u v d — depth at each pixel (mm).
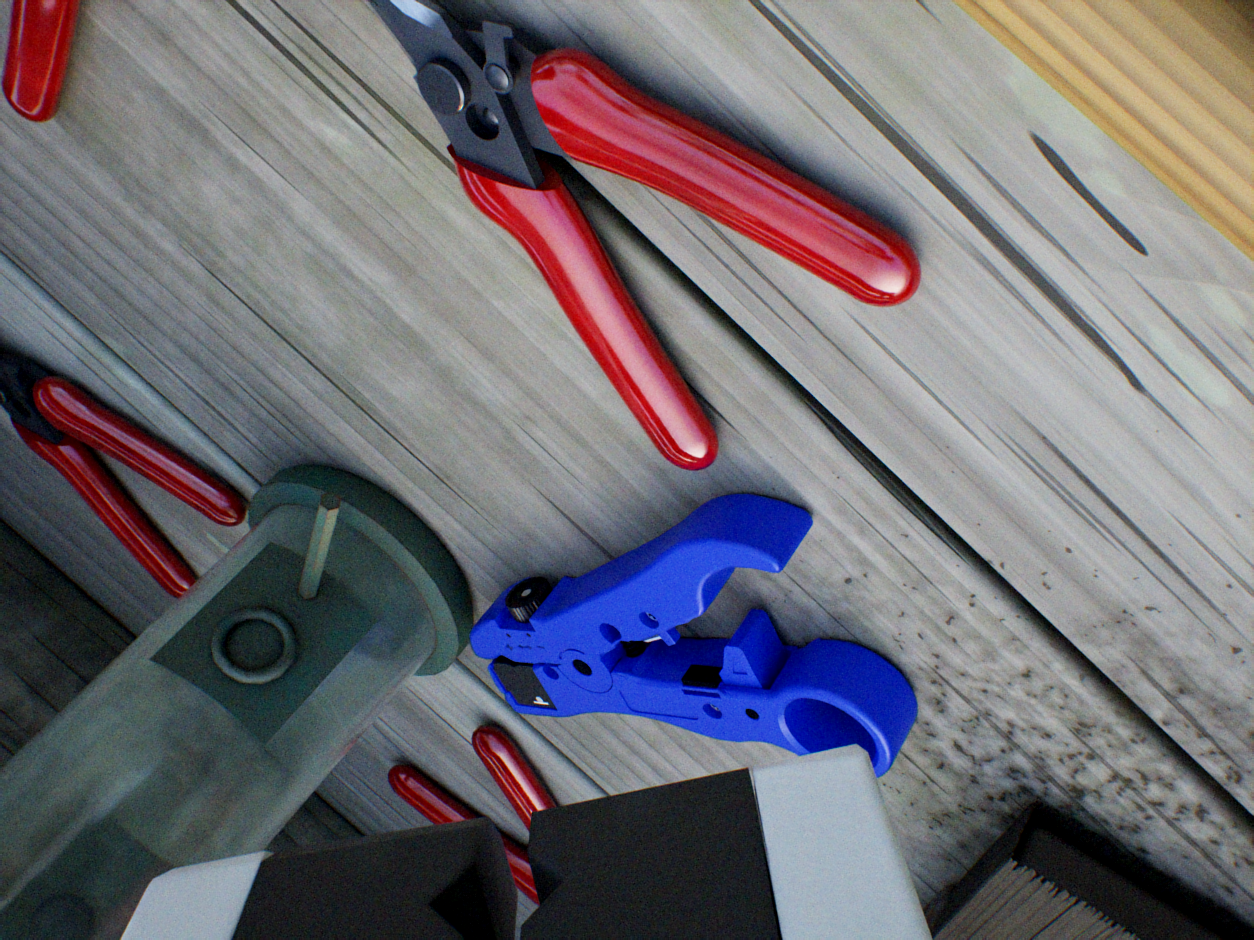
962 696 329
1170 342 239
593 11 256
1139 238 229
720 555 311
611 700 377
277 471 429
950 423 276
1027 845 334
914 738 349
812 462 303
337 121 311
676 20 248
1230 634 274
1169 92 185
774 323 283
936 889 390
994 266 247
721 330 294
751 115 253
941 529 301
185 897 57
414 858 57
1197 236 223
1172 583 273
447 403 359
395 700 492
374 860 57
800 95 245
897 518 301
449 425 365
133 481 487
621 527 355
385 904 54
